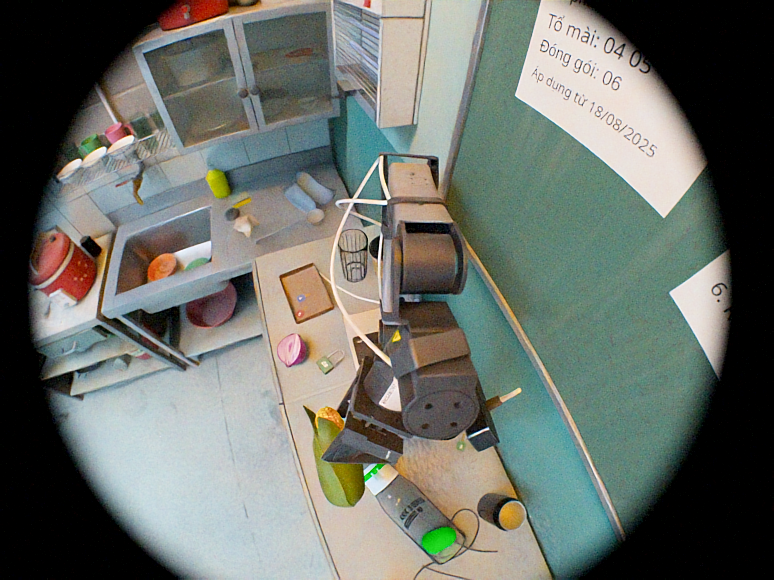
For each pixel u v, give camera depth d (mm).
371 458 302
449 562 467
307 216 1181
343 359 703
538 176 297
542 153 279
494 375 550
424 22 369
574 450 356
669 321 190
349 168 1227
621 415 257
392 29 368
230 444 1430
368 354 683
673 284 180
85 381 1397
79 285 936
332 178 1353
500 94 301
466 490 550
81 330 953
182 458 1357
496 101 312
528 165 306
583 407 317
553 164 271
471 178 424
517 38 240
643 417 228
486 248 446
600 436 292
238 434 1463
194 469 1334
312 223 1155
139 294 989
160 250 1308
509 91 286
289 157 1320
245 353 1719
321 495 539
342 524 509
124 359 1505
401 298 299
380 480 501
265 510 1262
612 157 203
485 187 399
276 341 720
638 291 216
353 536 496
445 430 216
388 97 471
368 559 471
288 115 898
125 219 1175
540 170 291
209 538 1145
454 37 340
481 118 351
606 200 224
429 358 201
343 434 274
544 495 452
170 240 1292
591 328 283
